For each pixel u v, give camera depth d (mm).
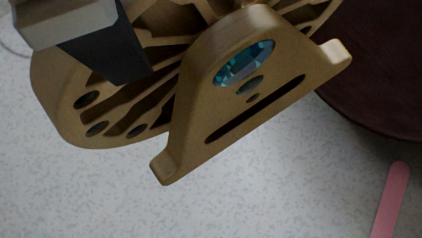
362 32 510
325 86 472
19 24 166
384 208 474
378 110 484
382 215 472
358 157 485
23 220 470
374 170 482
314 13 311
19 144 485
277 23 257
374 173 482
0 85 497
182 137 303
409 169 482
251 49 255
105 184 478
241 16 251
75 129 265
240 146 486
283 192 477
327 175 481
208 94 270
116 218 471
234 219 472
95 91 251
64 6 165
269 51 264
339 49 336
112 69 217
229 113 303
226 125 327
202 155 332
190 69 258
